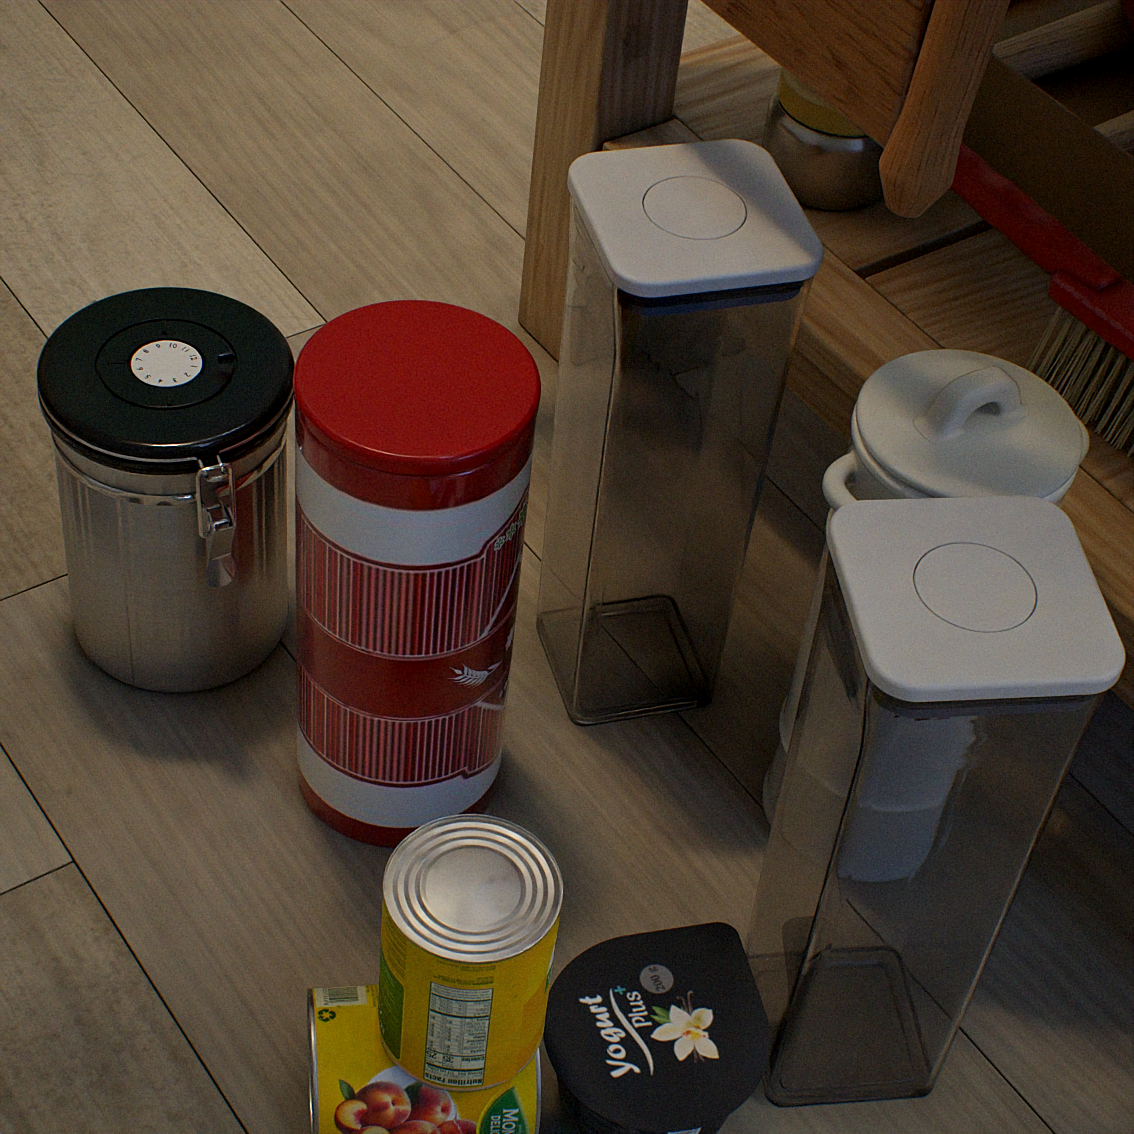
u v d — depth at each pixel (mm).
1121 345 1113
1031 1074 1076
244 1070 1041
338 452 950
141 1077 1034
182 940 1089
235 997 1068
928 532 876
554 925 907
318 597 1029
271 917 1103
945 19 845
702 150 1048
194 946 1087
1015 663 829
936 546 871
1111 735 1237
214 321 1128
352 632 1028
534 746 1196
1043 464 965
